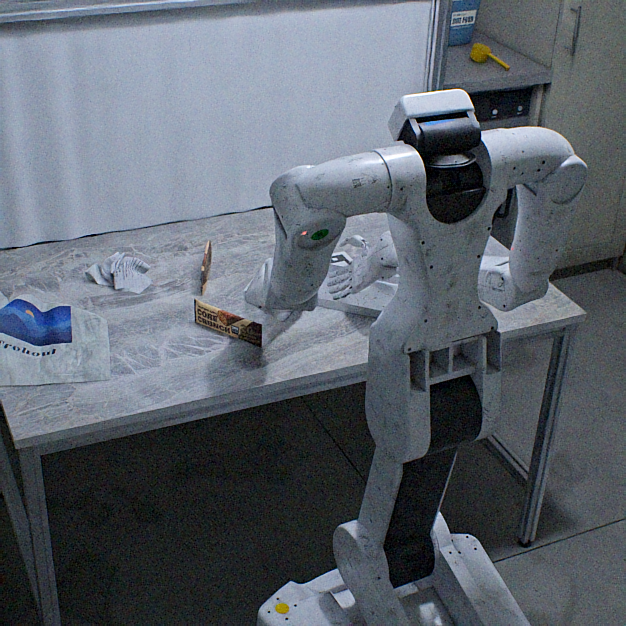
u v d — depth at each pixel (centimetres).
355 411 340.6
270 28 267.8
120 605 266.9
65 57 249.9
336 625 215.1
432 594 217.7
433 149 166.2
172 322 240.5
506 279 194.8
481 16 394.1
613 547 291.2
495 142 170.4
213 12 259.5
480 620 204.1
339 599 231.6
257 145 283.3
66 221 270.3
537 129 175.9
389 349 179.2
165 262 264.5
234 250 271.3
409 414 178.5
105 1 242.1
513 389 354.3
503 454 289.9
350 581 215.2
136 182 273.5
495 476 315.4
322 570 279.9
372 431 191.7
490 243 279.8
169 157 274.3
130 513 296.0
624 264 424.6
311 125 286.8
